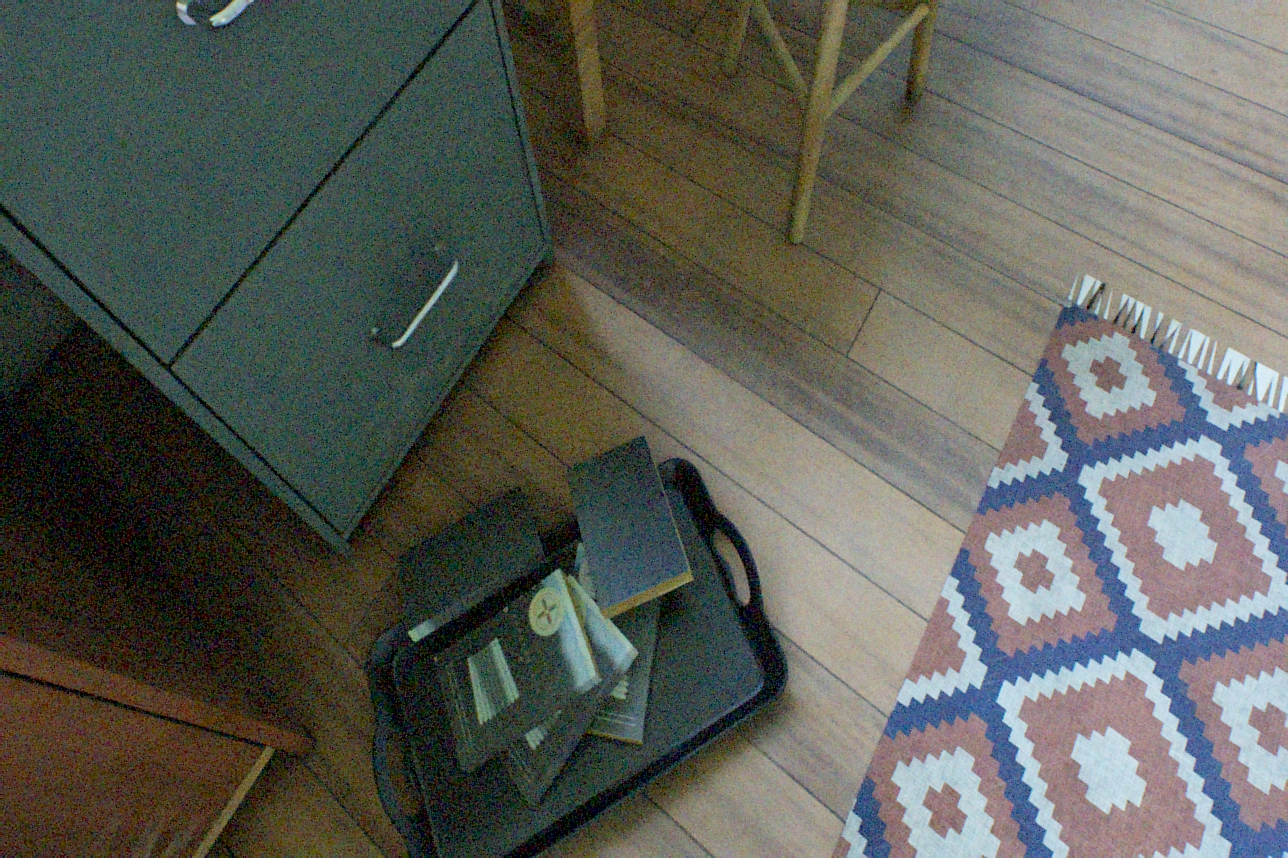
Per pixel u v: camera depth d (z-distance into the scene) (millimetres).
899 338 953
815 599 838
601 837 767
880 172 1057
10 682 465
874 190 1046
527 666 775
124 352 543
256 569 920
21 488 733
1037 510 847
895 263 997
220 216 566
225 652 834
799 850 745
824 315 977
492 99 790
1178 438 863
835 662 810
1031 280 966
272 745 755
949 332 949
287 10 545
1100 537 829
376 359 798
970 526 851
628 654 770
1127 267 960
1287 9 1097
